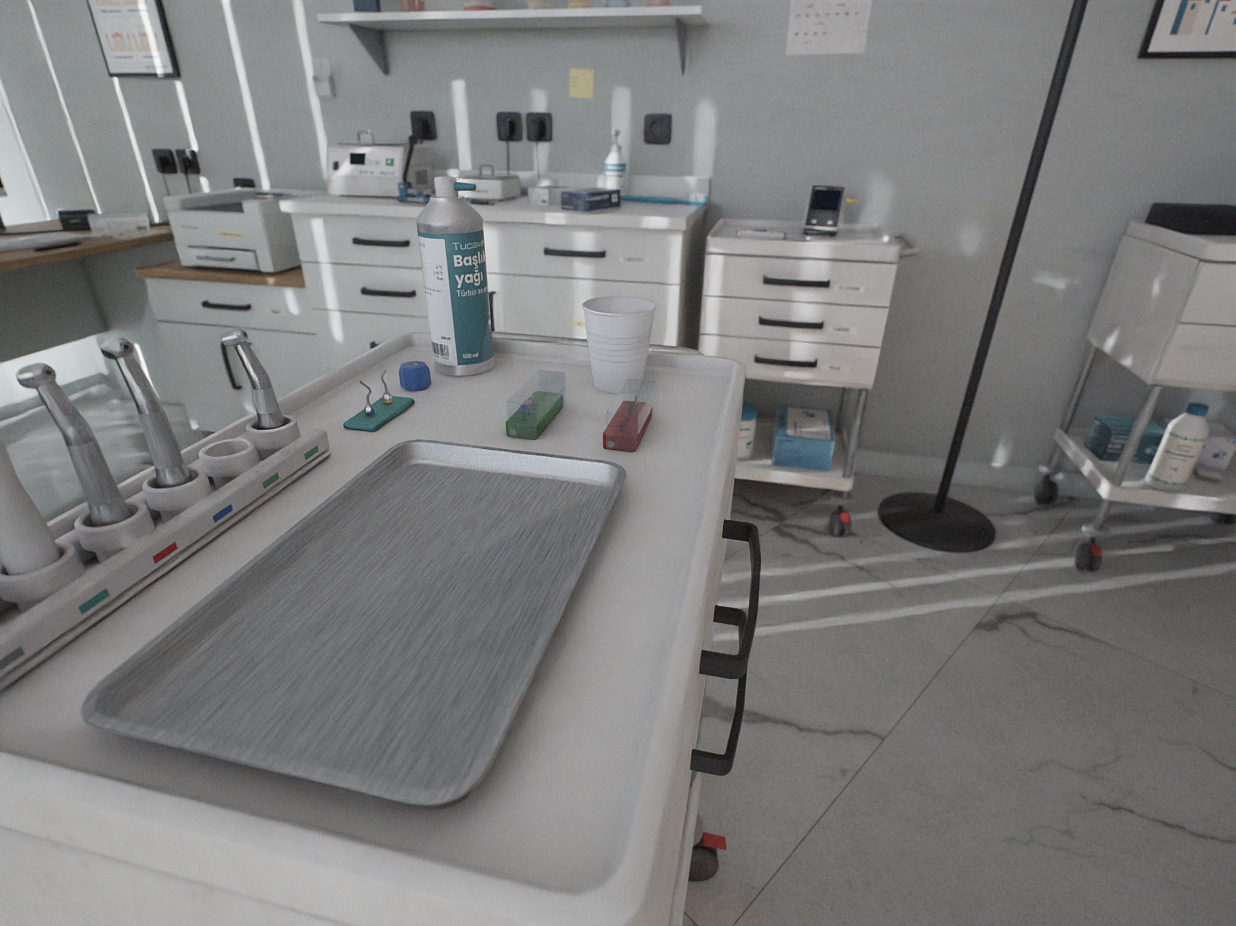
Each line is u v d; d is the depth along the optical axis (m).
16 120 2.502
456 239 0.628
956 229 1.953
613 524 0.440
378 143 2.228
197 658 0.325
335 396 0.637
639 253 1.723
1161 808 1.204
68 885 0.280
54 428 2.607
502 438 0.557
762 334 1.780
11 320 2.394
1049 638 1.602
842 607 1.696
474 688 0.310
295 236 2.135
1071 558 1.901
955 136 1.850
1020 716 1.389
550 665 0.325
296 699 0.303
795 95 1.893
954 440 1.929
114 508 0.371
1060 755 1.303
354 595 0.369
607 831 0.249
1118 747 1.322
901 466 2.310
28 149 2.547
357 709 0.298
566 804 0.259
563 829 0.250
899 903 1.052
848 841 1.142
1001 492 2.239
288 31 2.131
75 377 2.873
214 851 0.235
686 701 0.313
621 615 0.359
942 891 1.069
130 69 2.288
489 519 0.441
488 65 2.041
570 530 0.431
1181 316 1.533
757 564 0.497
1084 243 1.895
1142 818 1.186
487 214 1.737
